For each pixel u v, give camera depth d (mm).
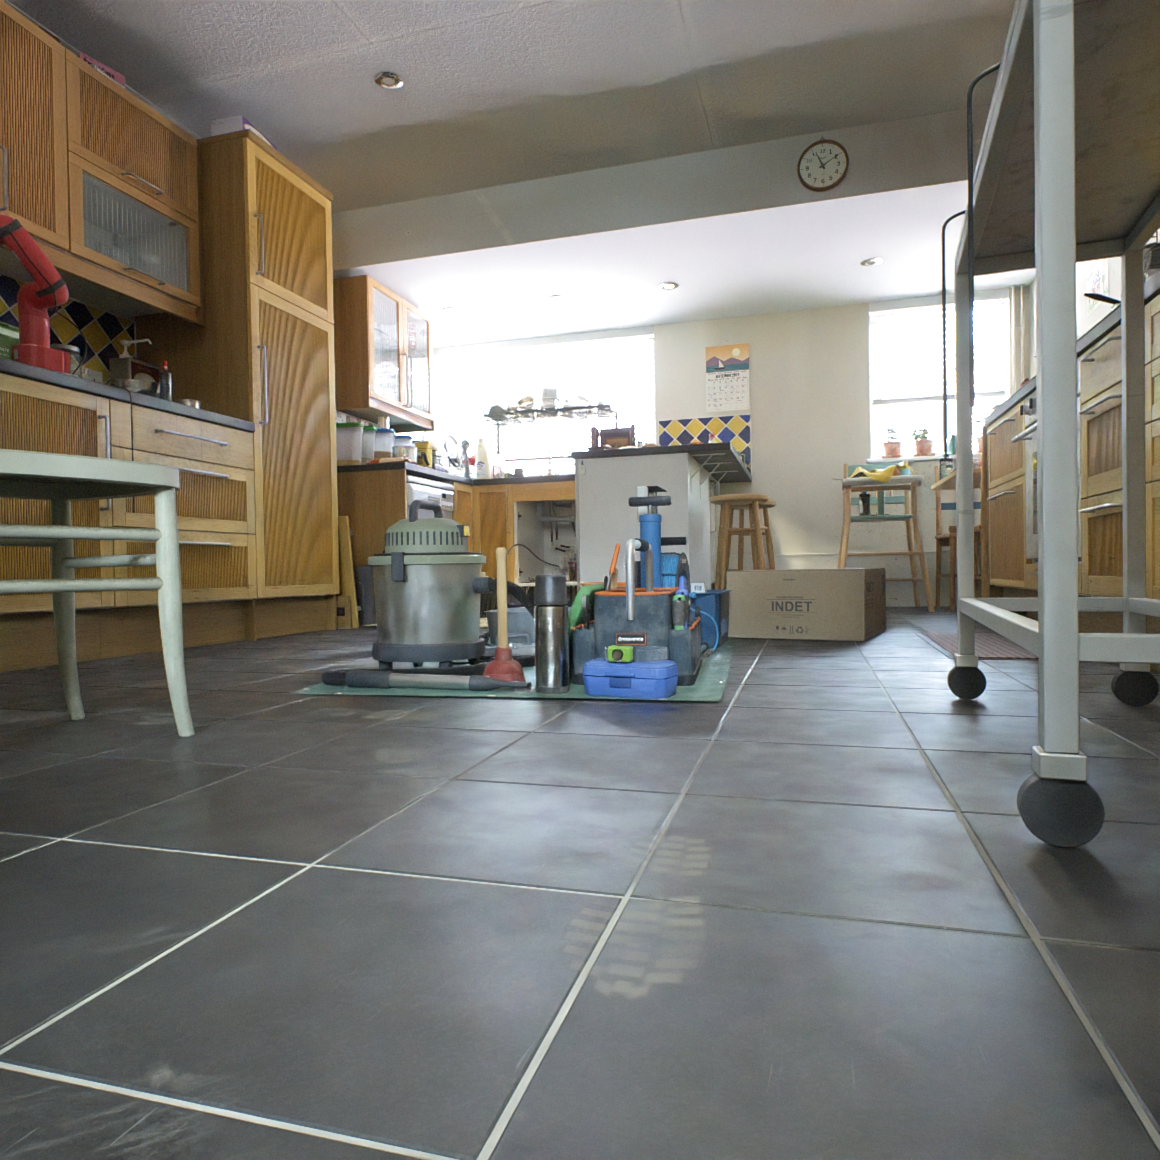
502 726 1375
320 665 2345
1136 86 987
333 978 527
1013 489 3010
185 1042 457
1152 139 1112
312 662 2429
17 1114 398
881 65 3257
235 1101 405
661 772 1045
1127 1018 465
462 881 692
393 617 2015
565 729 1338
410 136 3727
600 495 4165
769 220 3953
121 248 3334
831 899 638
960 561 1553
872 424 5346
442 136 3731
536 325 5580
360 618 4164
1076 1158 357
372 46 3086
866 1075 417
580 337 5775
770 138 3797
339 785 1008
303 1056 442
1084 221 1377
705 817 854
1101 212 1342
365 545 4565
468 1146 371
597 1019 473
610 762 1104
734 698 1635
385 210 4405
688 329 5555
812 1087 408
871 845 760
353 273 4557
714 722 1377
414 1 2847
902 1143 368
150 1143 376
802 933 580
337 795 962
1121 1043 441
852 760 1093
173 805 932
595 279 4716
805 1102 397
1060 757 736
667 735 1276
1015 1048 439
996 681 1798
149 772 1093
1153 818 825
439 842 788
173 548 1307
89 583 1210
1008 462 3079
